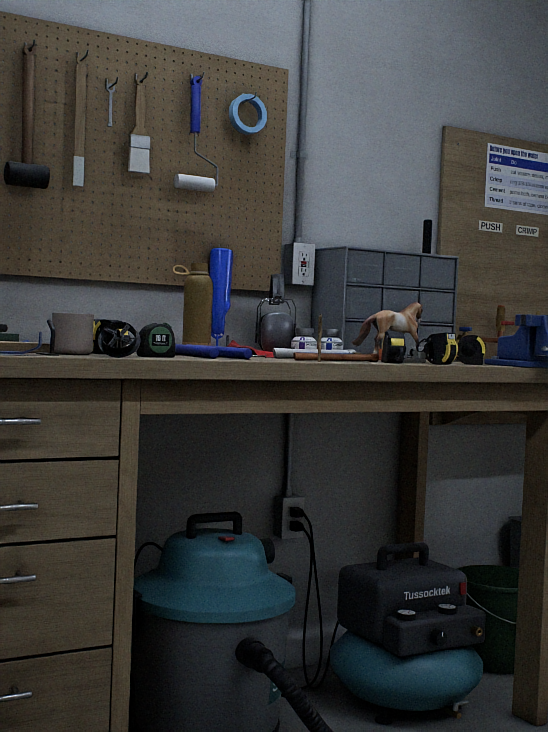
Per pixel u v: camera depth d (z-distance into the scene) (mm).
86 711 1789
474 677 2377
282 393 1970
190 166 2473
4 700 1665
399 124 2836
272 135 2590
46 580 1737
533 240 3108
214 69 2493
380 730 2337
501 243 3038
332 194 2729
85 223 2339
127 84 2375
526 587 2434
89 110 2329
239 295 2594
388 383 2107
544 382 2292
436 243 2930
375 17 2773
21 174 2182
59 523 1744
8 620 1706
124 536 1810
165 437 2505
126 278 2400
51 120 2283
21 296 2295
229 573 2084
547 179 3125
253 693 2073
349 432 2802
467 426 3032
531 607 2418
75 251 2330
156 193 2429
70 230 2321
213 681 2034
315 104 2685
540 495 2398
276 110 2593
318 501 2759
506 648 2754
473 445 3049
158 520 2507
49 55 2273
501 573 2991
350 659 2403
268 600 2080
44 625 1740
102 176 2354
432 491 2973
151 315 2467
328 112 2708
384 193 2821
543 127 3132
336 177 2733
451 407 2202
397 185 2844
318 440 2748
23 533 1711
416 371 2093
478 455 3062
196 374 1823
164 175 2437
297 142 2662
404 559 2604
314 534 2758
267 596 2091
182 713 2046
